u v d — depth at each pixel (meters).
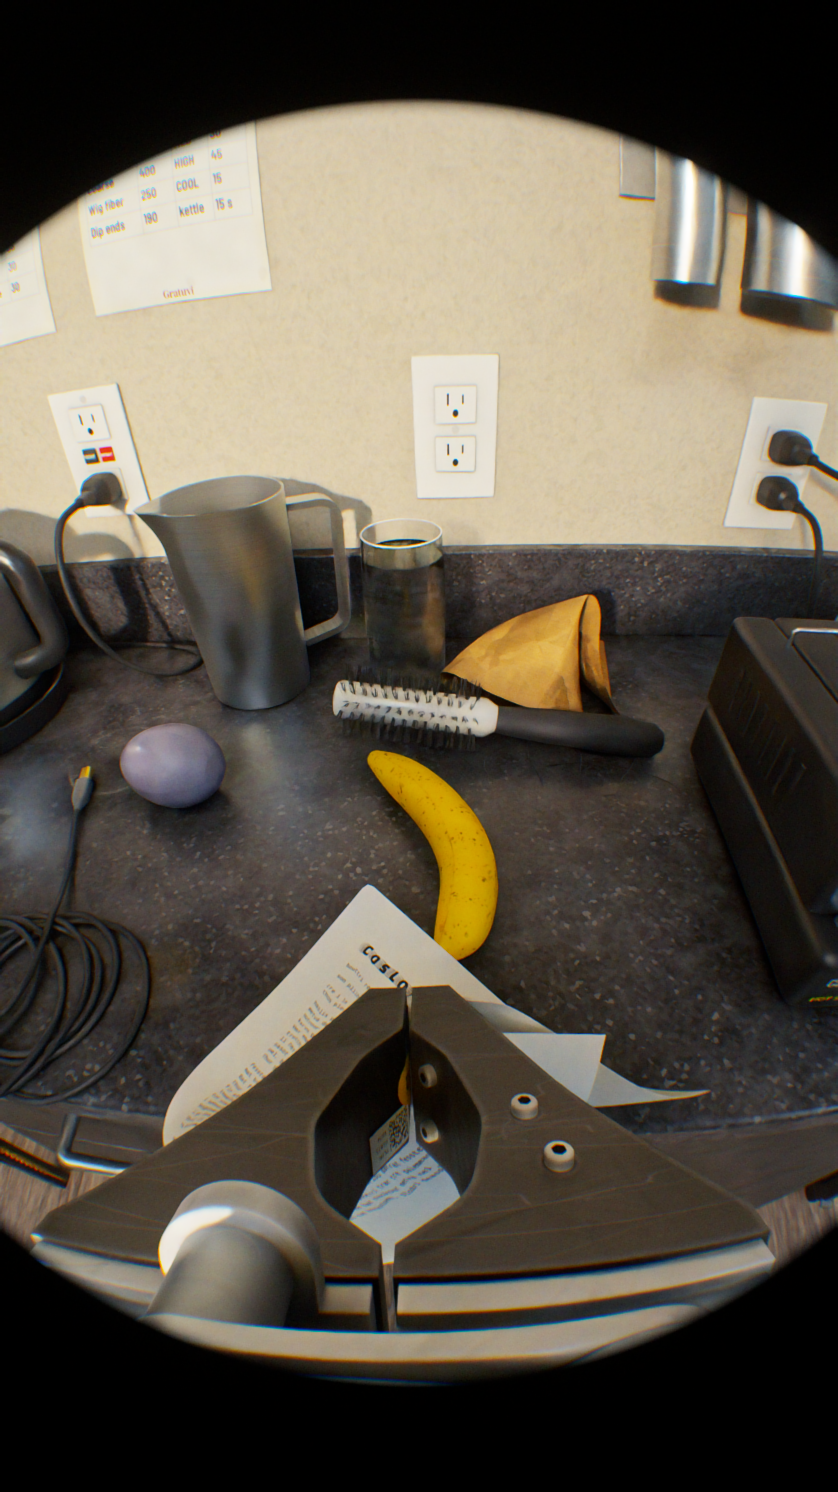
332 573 0.520
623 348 0.404
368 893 0.297
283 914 0.324
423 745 0.435
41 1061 0.251
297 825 0.377
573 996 0.280
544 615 0.434
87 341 0.407
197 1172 0.067
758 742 0.299
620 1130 0.072
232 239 0.361
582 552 0.497
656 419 0.437
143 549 0.528
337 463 0.473
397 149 0.322
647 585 0.515
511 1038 0.149
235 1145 0.073
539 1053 0.153
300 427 0.454
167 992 0.288
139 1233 0.055
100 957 0.301
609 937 0.305
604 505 0.487
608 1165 0.065
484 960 0.298
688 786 0.391
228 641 0.430
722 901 0.318
